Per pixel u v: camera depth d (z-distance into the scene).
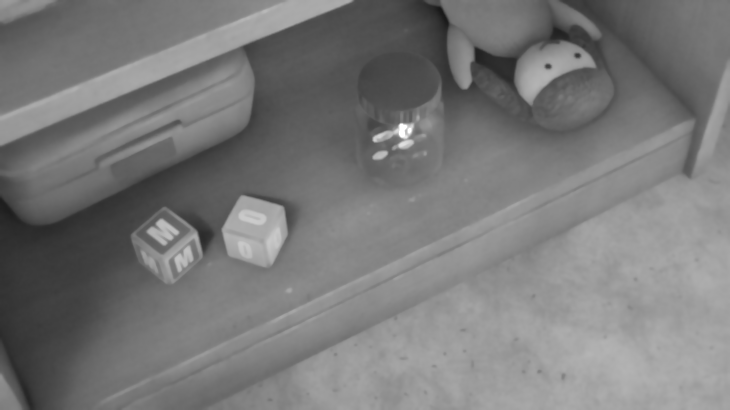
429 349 0.845
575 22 0.919
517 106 0.866
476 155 0.865
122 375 0.760
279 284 0.800
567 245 0.898
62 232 0.833
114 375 0.760
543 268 0.885
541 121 0.853
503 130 0.879
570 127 0.859
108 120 0.800
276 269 0.808
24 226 0.838
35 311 0.792
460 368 0.835
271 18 0.571
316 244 0.820
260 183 0.855
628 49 0.928
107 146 0.804
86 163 0.803
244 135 0.884
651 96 0.896
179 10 0.567
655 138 0.872
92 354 0.770
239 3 0.569
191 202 0.846
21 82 0.541
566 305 0.864
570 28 0.920
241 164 0.867
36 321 0.787
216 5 0.568
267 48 0.941
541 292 0.872
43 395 0.752
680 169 0.929
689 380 0.822
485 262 0.873
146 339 0.776
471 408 0.815
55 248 0.825
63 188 0.807
